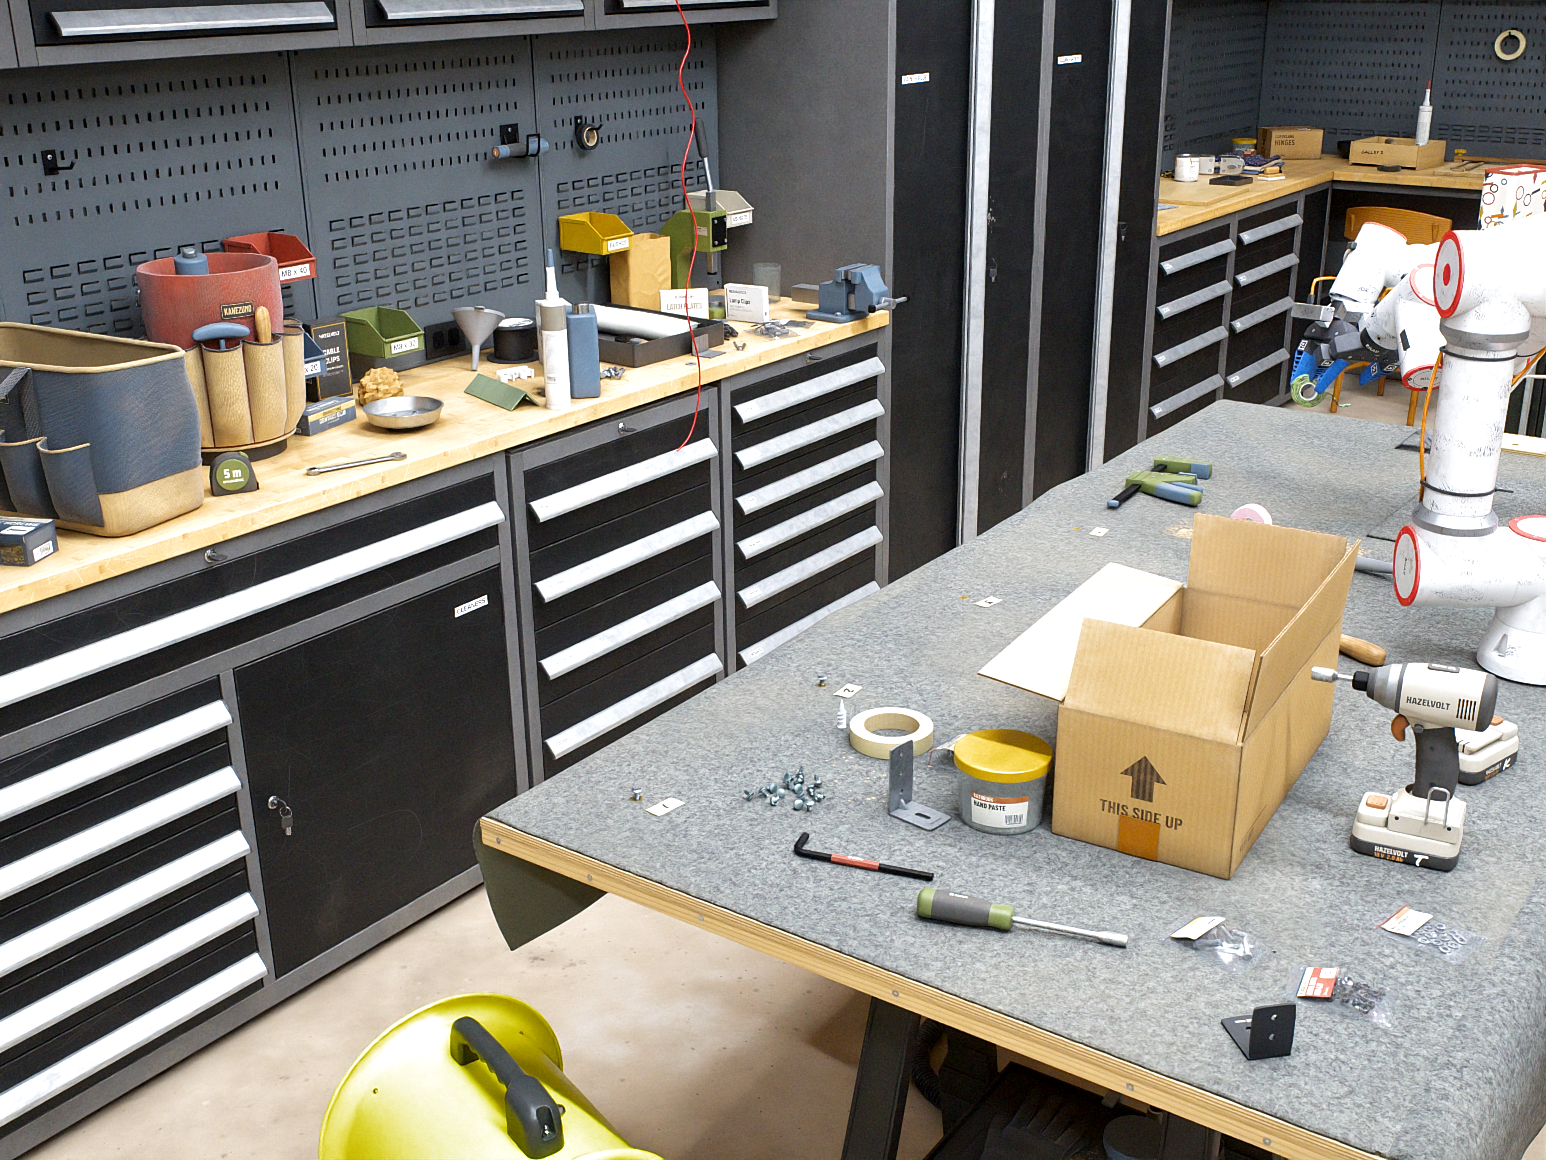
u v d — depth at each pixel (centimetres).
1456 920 183.0
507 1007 242.0
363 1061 230.3
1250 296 621.4
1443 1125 151.1
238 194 320.8
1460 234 221.8
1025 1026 167.0
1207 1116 157.5
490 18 337.6
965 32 423.1
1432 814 191.6
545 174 386.0
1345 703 235.3
